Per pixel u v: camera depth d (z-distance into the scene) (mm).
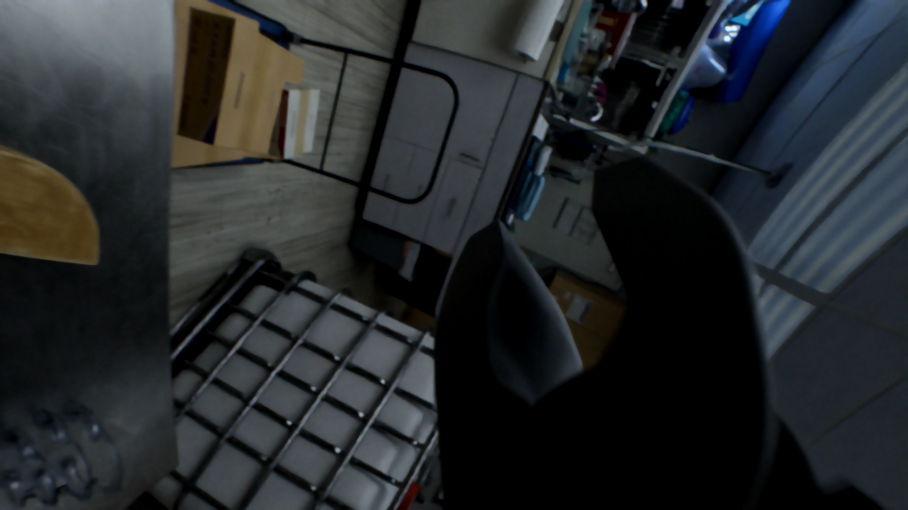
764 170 2546
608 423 74
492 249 123
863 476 1109
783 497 59
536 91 1866
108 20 258
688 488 60
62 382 362
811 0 2847
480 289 114
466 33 1838
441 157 1240
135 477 532
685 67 2712
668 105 2860
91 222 295
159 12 282
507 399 91
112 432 457
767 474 62
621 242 88
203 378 1581
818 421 1344
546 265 4669
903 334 1203
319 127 1869
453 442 95
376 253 2745
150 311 435
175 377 1598
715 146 3407
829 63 2576
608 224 94
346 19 1605
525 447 83
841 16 2800
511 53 1809
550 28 1636
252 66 804
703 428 62
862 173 1734
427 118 2153
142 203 357
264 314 1694
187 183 1361
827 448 1259
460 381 101
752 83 3118
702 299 70
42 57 238
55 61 244
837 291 1529
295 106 1061
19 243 250
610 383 76
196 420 1497
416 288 3443
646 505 63
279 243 2087
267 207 1850
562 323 158
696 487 59
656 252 81
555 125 3911
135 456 515
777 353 1735
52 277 308
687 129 3438
